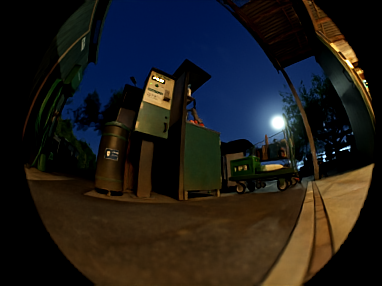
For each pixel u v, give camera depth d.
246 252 0.185
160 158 1.815
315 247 0.095
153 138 1.266
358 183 0.206
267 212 0.486
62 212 0.168
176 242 0.258
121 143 0.979
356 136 0.702
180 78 1.912
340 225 0.089
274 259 0.126
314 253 0.078
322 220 0.181
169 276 0.112
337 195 0.282
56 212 0.140
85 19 0.502
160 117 1.300
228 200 1.081
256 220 0.405
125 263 0.116
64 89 0.949
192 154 1.361
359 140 0.611
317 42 0.870
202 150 1.472
